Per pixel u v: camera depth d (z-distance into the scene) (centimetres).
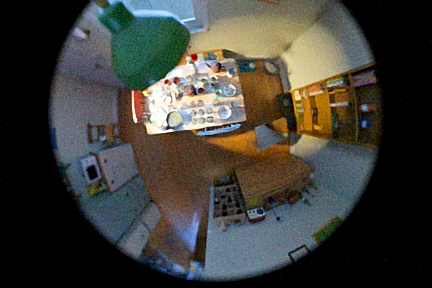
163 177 167.5
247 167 154.5
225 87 98.6
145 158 168.9
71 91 55.6
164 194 165.3
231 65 101.2
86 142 80.0
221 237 56.8
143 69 18.5
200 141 171.7
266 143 116.0
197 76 100.4
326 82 66.9
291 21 70.3
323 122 88.1
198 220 162.1
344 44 35.9
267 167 138.1
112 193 80.9
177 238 152.3
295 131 132.6
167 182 167.1
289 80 153.7
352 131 44.0
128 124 171.7
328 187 63.0
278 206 81.8
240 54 159.0
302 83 122.4
